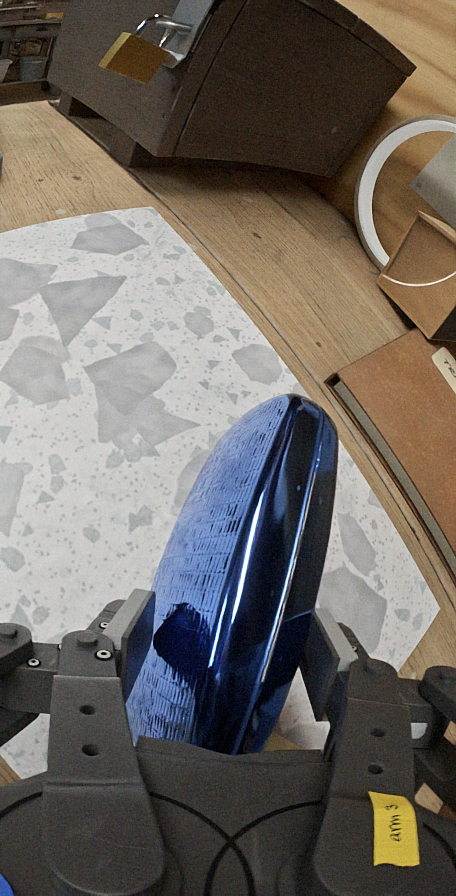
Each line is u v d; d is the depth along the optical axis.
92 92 0.229
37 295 0.187
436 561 0.229
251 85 0.186
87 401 0.176
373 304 0.324
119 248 0.225
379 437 0.235
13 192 0.213
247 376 0.221
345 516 0.210
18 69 2.066
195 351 0.213
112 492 0.165
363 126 0.277
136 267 0.223
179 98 0.179
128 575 0.153
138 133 0.225
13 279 0.184
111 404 0.180
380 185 0.343
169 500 0.174
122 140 0.256
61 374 0.175
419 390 0.268
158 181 0.281
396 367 0.266
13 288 0.182
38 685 0.064
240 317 0.239
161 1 0.110
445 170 0.268
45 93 1.800
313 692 0.088
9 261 0.188
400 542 0.220
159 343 0.205
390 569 0.209
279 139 0.265
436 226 0.254
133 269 0.221
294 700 0.157
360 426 0.242
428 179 0.291
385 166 0.321
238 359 0.223
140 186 0.267
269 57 0.159
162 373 0.198
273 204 0.338
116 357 0.191
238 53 0.148
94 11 0.144
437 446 0.251
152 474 0.175
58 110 0.301
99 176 0.255
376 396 0.240
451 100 0.200
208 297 0.235
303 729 0.152
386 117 0.274
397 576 0.209
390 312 0.333
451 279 0.262
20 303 0.180
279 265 0.286
